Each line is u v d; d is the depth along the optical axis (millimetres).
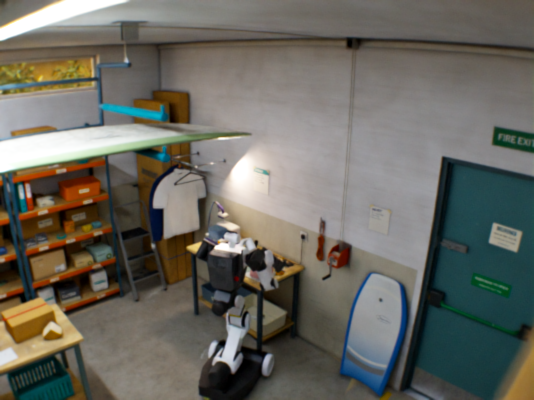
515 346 2779
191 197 4730
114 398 3382
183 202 4669
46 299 4328
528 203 2546
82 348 3985
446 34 2037
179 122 4782
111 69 4662
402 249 3230
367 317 3506
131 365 3804
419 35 2301
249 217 4477
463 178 2851
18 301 4089
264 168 4151
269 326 3994
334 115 3418
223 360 3441
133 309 4702
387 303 3365
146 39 3724
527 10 942
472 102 2588
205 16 1704
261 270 3199
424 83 2801
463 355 3111
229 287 3179
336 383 3652
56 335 2865
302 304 4184
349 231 3571
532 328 2658
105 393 3428
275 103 3855
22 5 773
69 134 1857
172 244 5126
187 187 4649
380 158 3200
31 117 4163
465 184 2849
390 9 1264
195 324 4484
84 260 4513
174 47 4750
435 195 2934
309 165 3731
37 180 4381
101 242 4863
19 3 788
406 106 2943
